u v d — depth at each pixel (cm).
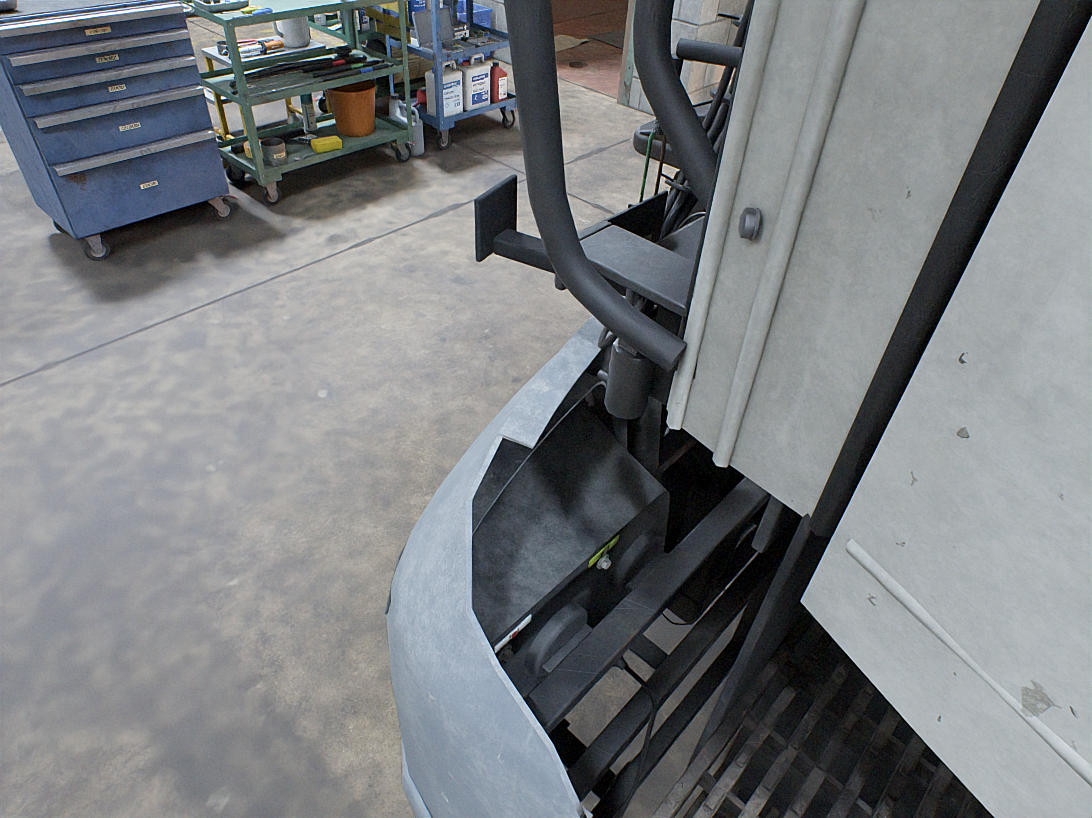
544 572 69.3
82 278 294.7
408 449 232.6
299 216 346.0
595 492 77.7
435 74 383.7
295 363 262.0
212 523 205.5
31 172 289.5
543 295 306.7
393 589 60.2
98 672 170.6
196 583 190.4
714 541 68.2
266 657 176.1
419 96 414.8
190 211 343.0
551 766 47.6
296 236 331.4
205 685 169.9
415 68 441.1
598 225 48.3
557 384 61.6
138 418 235.6
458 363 268.0
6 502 206.6
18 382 245.1
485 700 50.0
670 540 160.3
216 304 286.8
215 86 323.9
